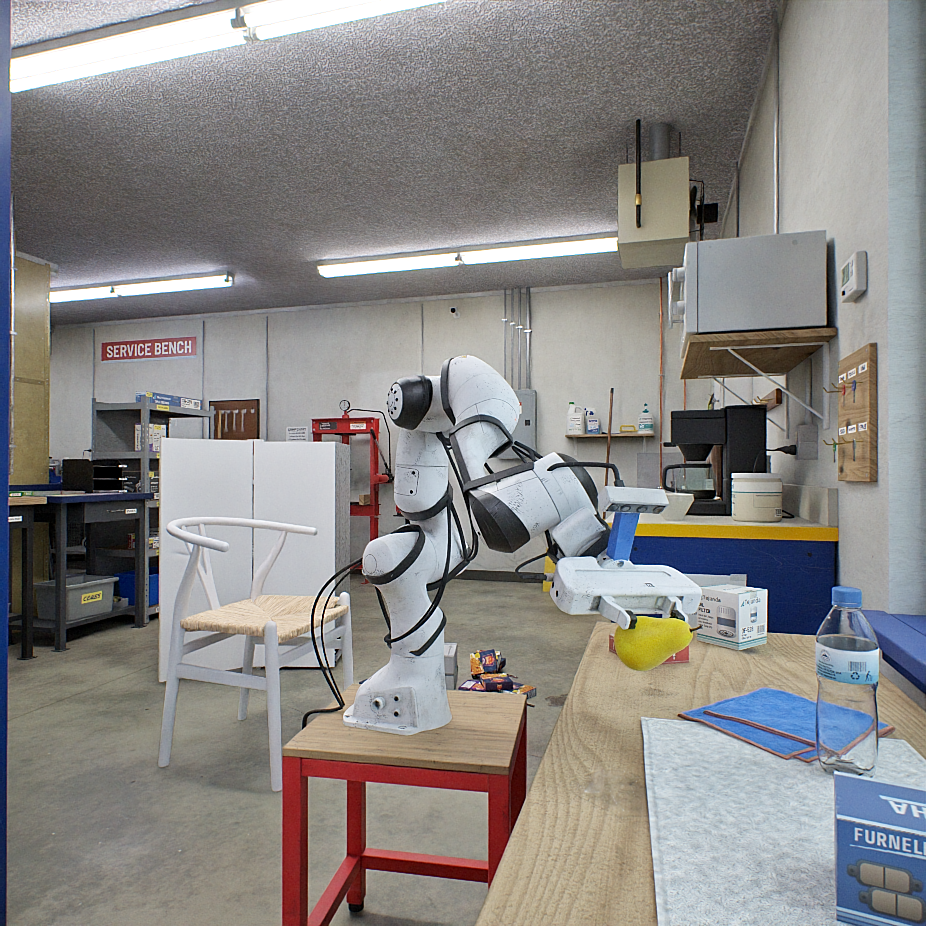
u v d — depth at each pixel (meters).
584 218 4.592
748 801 0.685
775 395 2.541
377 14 2.397
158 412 5.265
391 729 1.316
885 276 1.386
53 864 1.776
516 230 4.821
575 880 0.558
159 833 1.929
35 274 4.326
